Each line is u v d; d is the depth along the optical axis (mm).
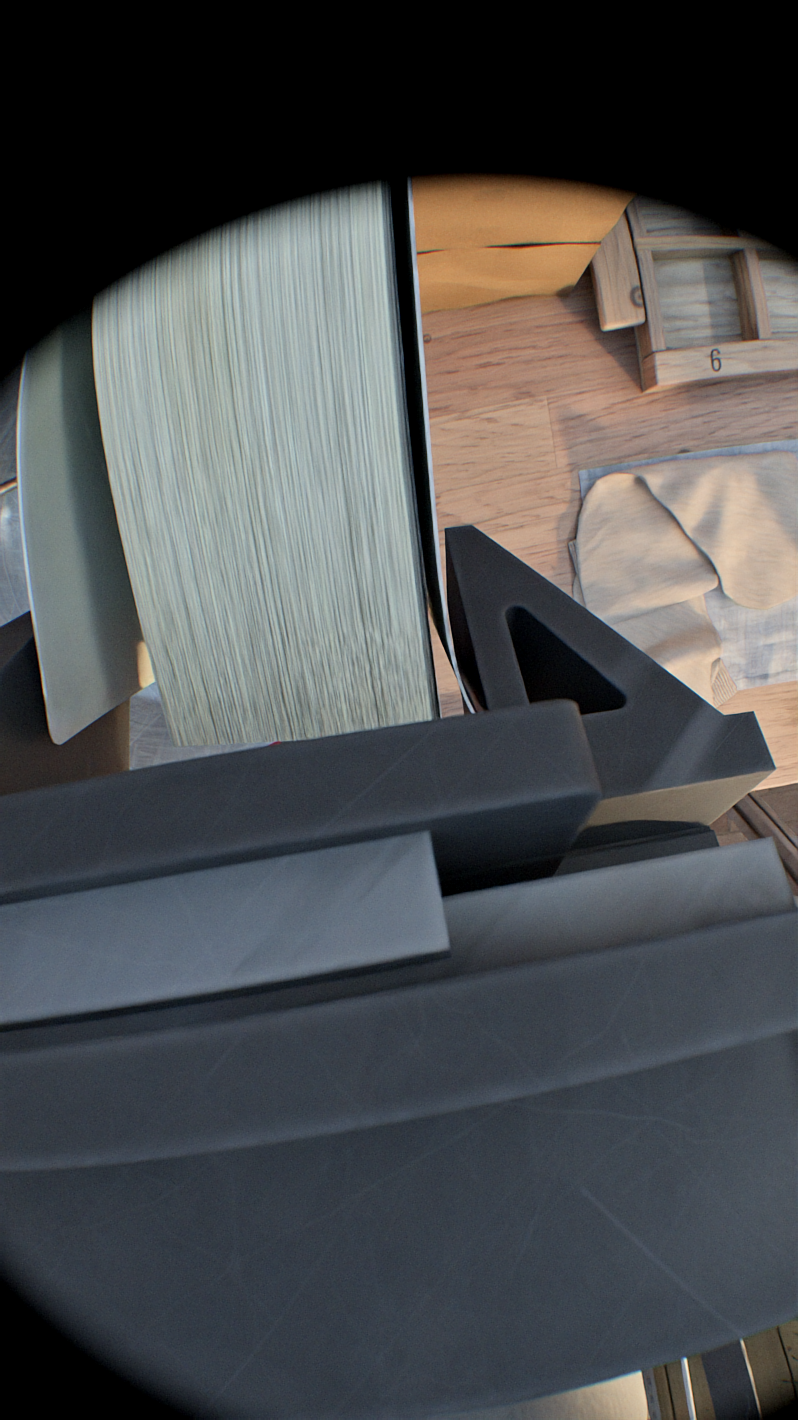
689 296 298
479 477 359
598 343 319
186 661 60
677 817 77
